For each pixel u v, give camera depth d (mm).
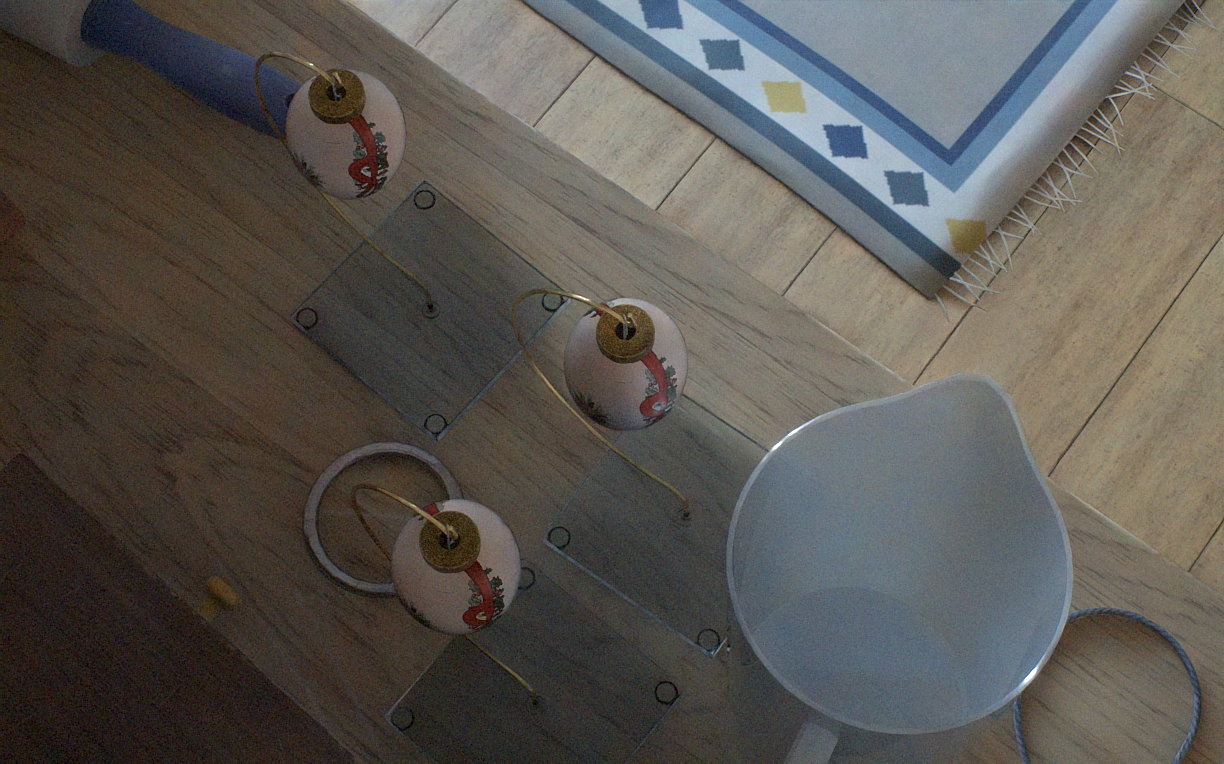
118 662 829
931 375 1896
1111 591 925
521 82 2008
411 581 773
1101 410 1884
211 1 1037
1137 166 1974
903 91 1996
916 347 1906
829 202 1953
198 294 979
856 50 2013
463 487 943
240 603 848
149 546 933
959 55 2010
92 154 1006
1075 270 1934
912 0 2033
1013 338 1909
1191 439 1873
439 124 1012
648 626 920
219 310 976
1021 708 906
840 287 1928
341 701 907
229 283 981
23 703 823
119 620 835
